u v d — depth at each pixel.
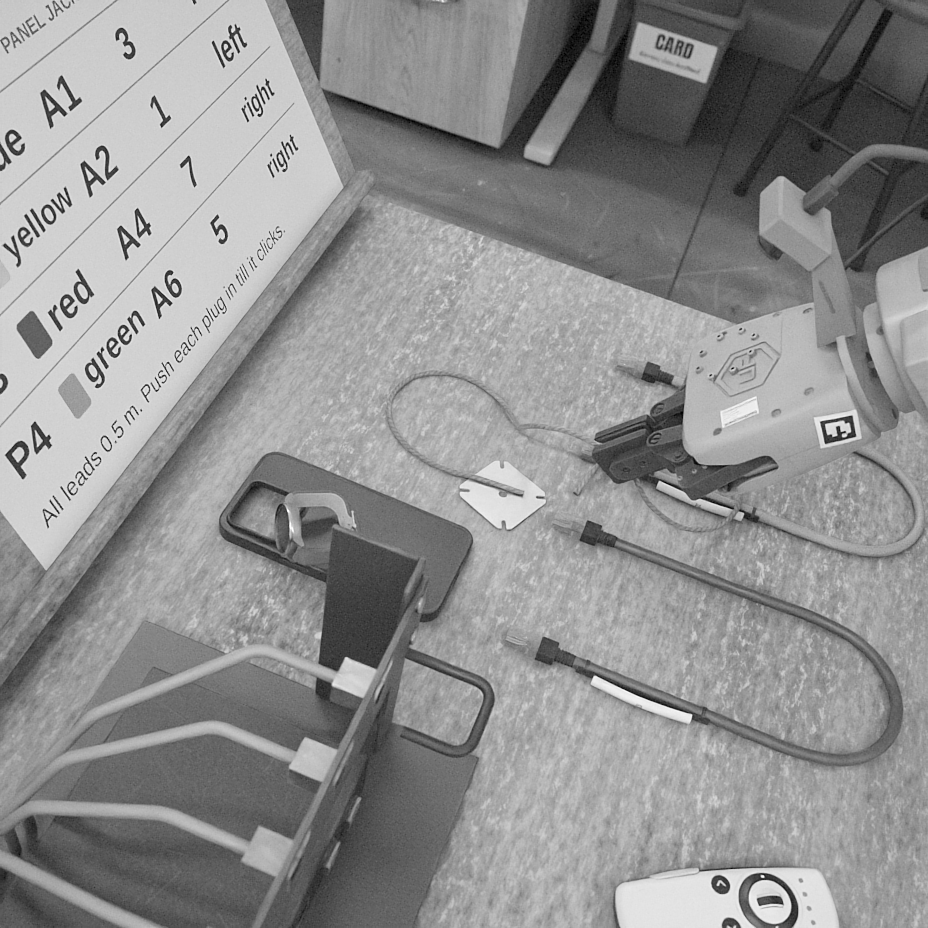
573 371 0.877
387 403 0.824
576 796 0.652
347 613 0.590
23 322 0.651
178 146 0.764
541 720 0.680
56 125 0.671
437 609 0.708
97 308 0.700
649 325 0.924
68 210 0.679
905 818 0.673
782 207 0.569
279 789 0.577
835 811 0.669
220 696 0.605
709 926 0.597
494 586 0.737
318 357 0.847
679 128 2.530
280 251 0.864
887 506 0.833
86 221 0.692
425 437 0.812
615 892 0.608
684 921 0.597
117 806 0.487
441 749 0.560
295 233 0.881
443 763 0.645
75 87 0.684
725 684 0.715
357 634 0.601
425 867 0.605
